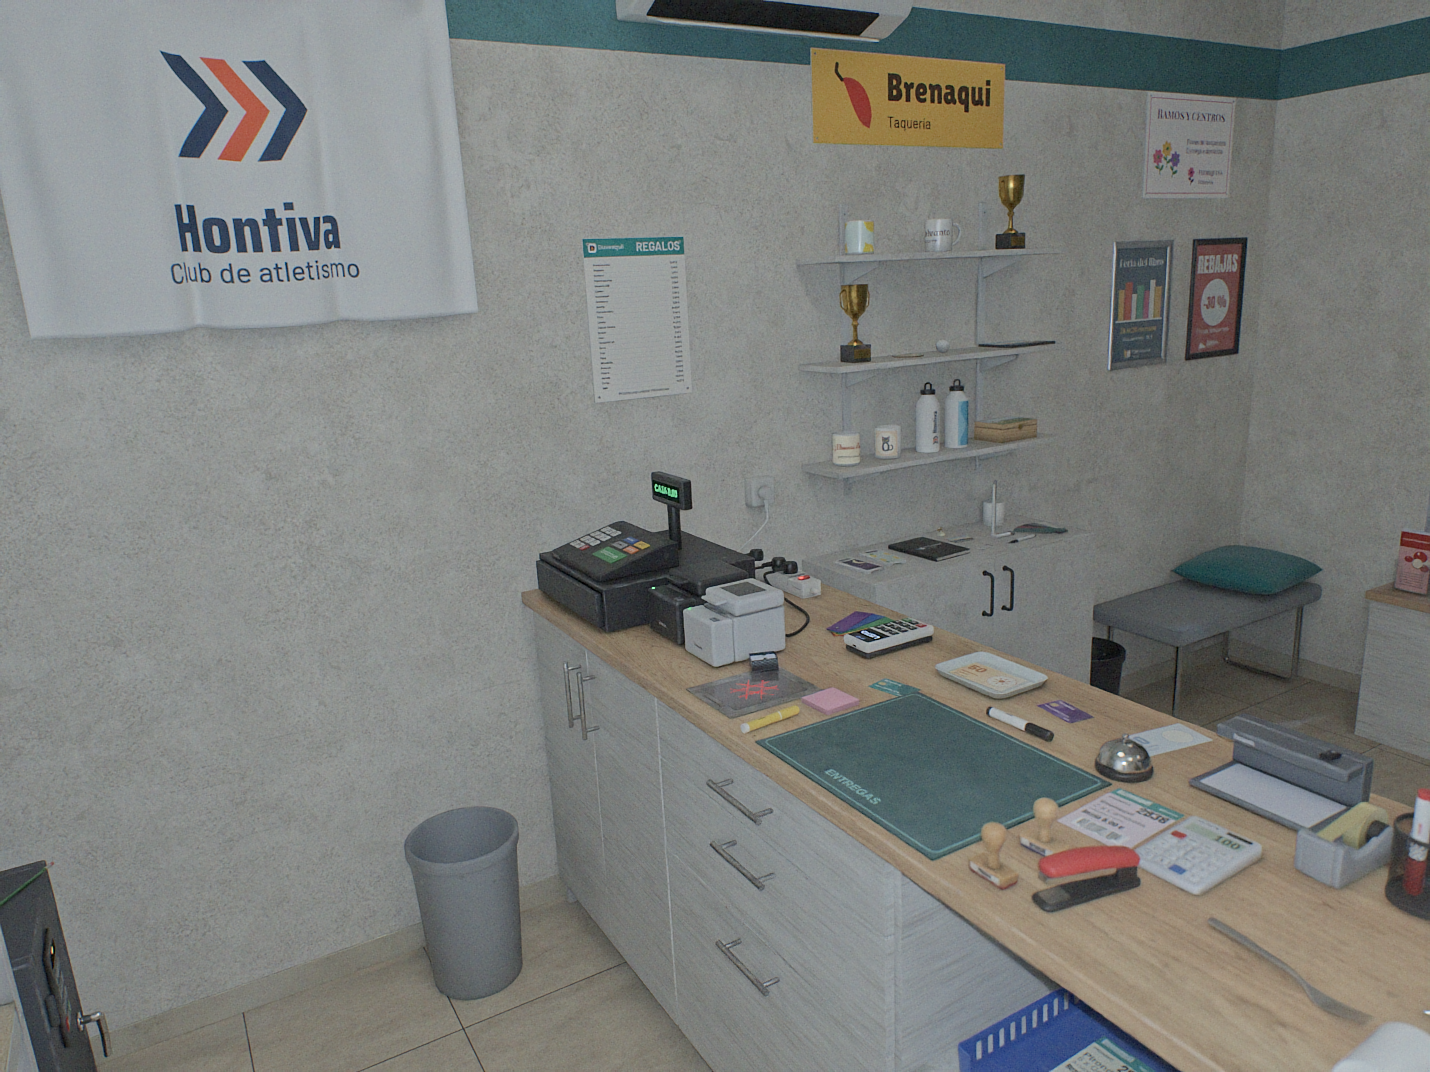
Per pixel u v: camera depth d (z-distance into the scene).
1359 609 3.917
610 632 2.291
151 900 2.338
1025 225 3.323
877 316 3.084
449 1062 2.296
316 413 2.316
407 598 2.508
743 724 1.742
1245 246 3.914
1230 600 3.828
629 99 2.551
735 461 2.923
